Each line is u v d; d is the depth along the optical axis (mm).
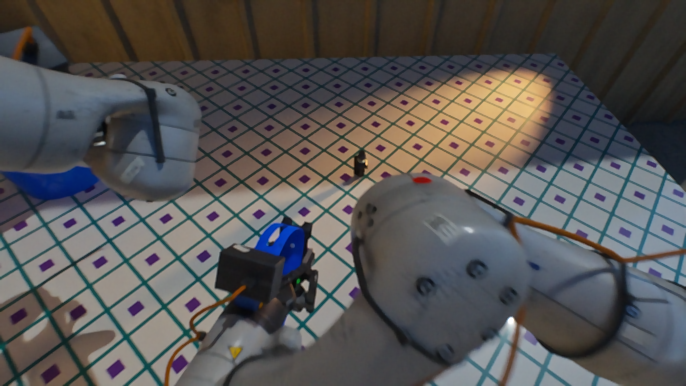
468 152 999
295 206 857
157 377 603
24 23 1548
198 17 1595
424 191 199
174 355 341
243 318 392
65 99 214
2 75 189
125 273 730
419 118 1099
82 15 1544
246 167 941
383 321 169
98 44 1647
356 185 907
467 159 980
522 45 1852
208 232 802
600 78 2063
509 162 976
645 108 2280
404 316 167
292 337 372
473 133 1056
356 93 1183
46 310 676
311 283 482
